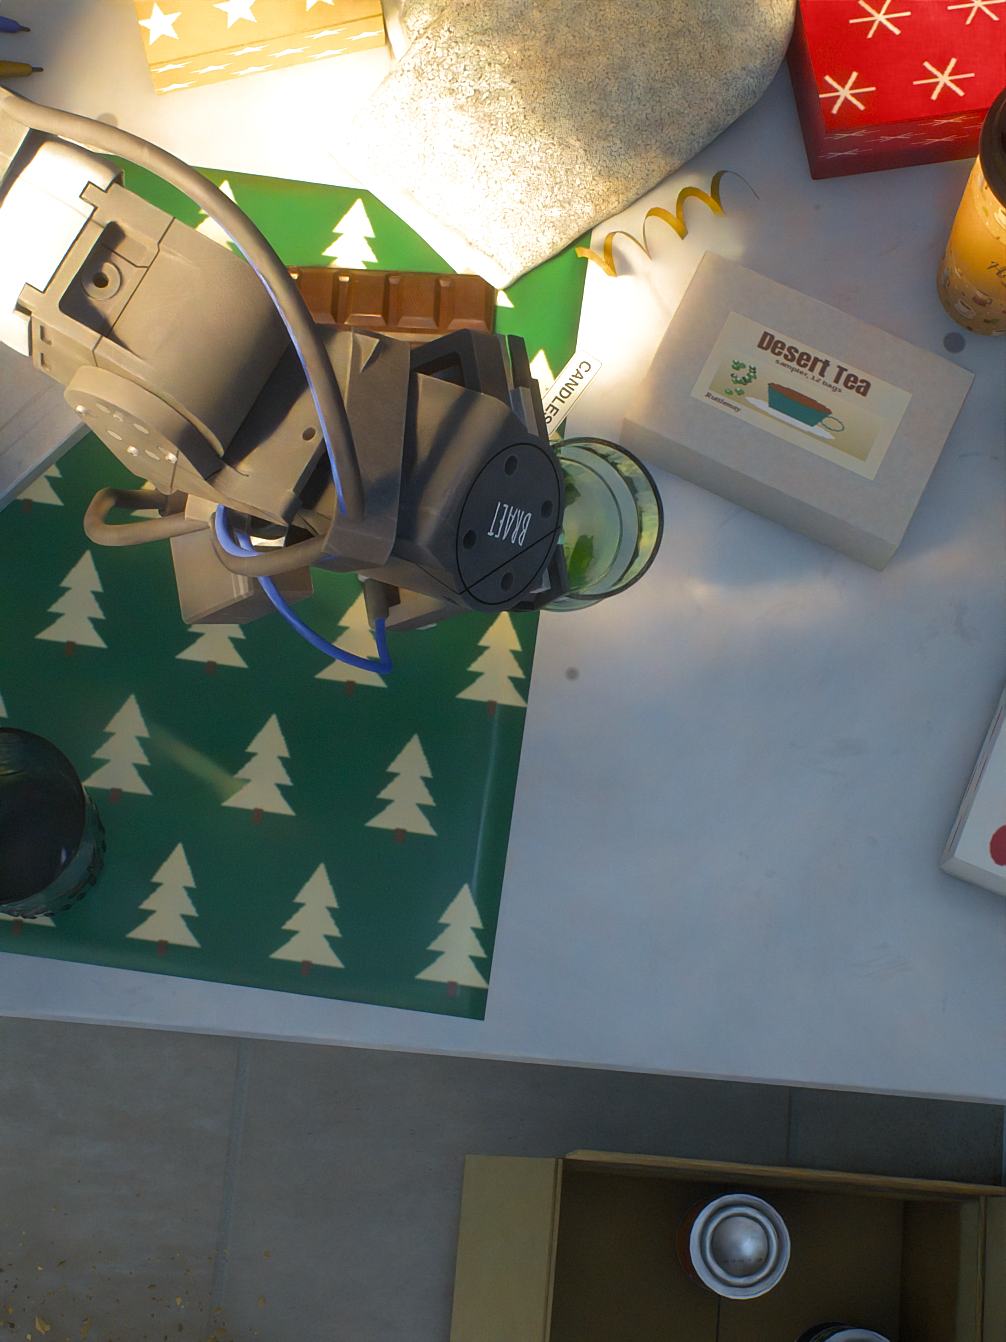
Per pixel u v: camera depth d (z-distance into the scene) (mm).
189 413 657
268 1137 1740
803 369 1065
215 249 660
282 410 695
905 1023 1036
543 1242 1473
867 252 1130
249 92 1144
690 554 1089
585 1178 1733
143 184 1130
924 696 1074
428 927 1042
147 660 1070
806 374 1065
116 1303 1707
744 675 1075
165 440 662
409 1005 1033
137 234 658
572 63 1110
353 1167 1735
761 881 1050
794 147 1143
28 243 650
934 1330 1586
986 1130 1752
